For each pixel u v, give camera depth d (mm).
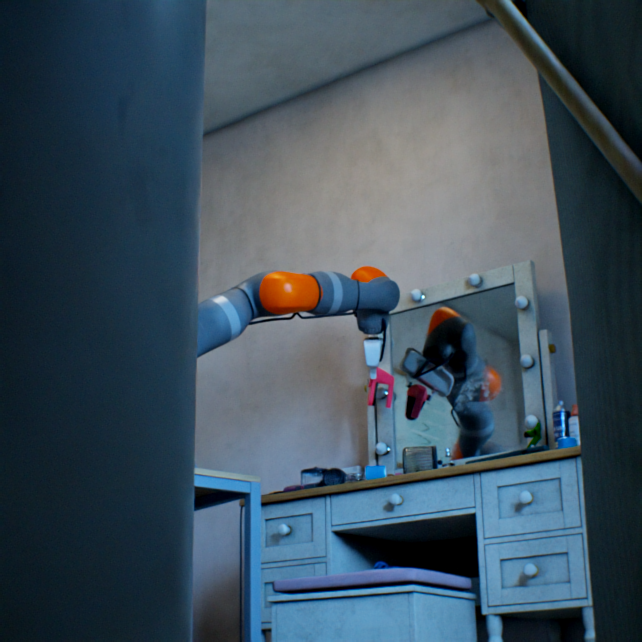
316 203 4093
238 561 3856
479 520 2816
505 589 2718
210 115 4440
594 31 715
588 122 677
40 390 175
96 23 205
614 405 639
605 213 676
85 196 193
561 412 2998
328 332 3889
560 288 3370
